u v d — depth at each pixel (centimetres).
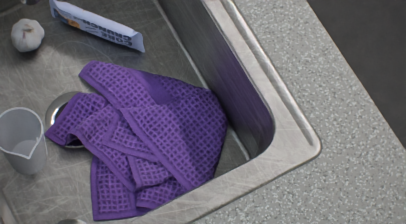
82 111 144.9
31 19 152.2
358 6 239.3
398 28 237.0
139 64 149.4
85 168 142.4
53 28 151.7
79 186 141.3
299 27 133.3
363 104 128.8
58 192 140.9
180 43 150.9
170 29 152.0
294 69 130.7
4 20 152.1
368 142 126.6
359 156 125.8
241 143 144.3
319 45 132.2
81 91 147.4
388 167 125.3
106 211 139.4
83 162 142.8
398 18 238.1
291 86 129.7
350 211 122.8
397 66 232.8
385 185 124.3
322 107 128.5
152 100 145.4
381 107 228.4
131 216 139.4
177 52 150.4
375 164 125.4
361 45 234.9
